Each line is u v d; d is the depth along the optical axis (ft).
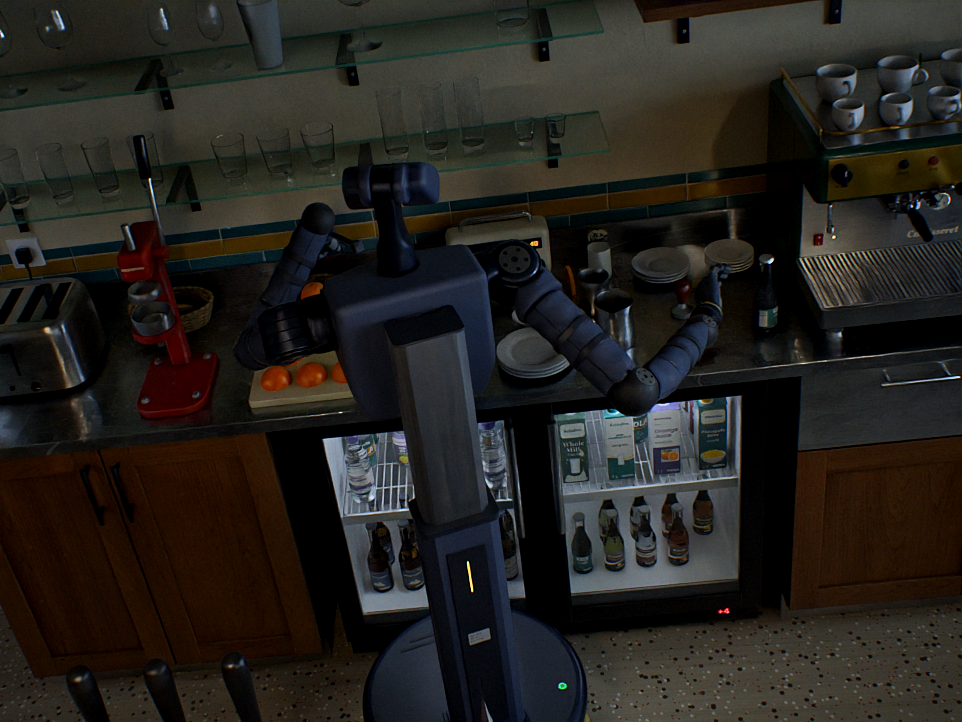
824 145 8.092
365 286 7.087
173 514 9.442
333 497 9.392
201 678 10.671
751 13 9.012
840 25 9.058
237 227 10.065
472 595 7.802
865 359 8.455
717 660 10.051
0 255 10.236
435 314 6.939
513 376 8.826
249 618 10.090
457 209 9.953
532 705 8.873
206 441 8.997
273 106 9.456
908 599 9.871
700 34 9.105
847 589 9.812
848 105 8.255
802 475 9.138
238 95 9.407
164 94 9.372
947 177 8.087
